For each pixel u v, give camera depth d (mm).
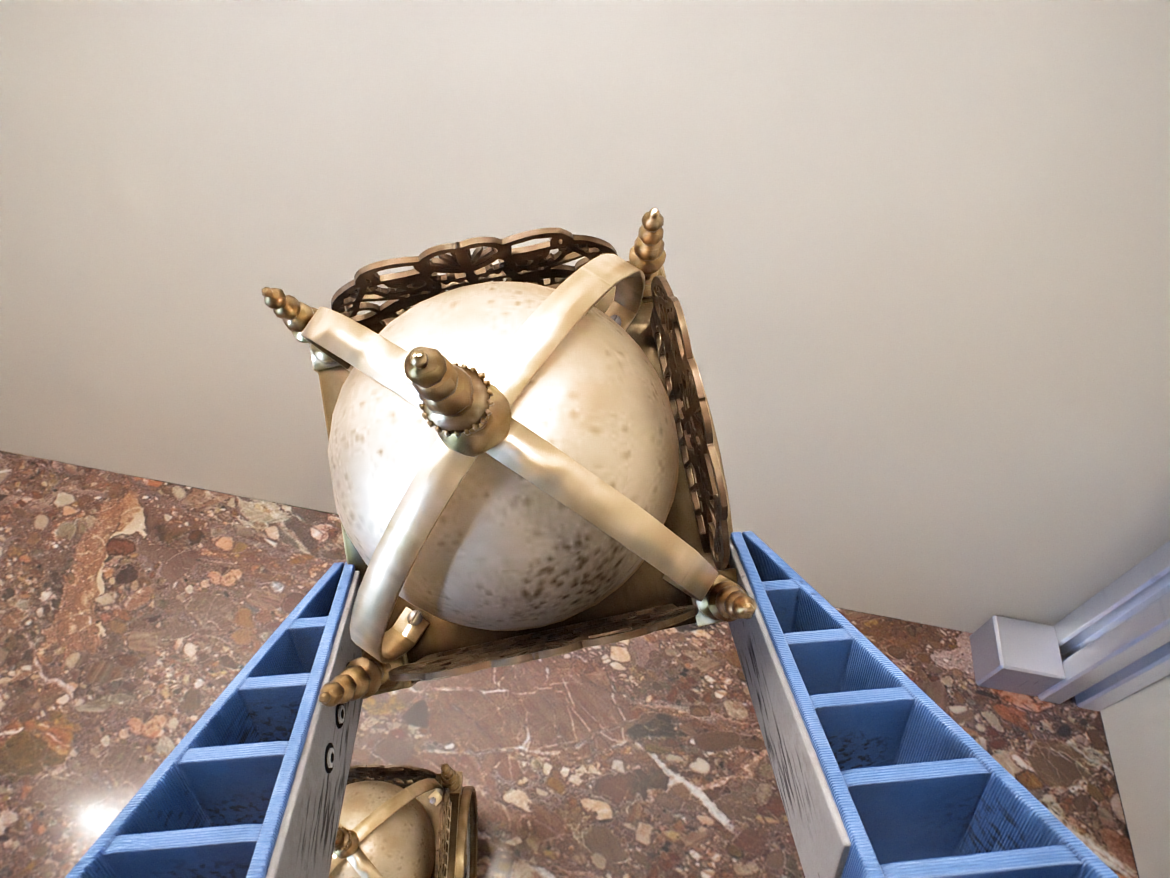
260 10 257
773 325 327
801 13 227
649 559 104
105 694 460
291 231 336
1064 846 93
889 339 321
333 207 320
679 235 299
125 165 323
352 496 110
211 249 354
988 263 283
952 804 107
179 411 473
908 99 241
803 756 110
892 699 114
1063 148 244
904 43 228
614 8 236
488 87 264
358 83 272
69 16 272
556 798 436
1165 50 217
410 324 113
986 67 229
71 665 470
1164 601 387
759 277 308
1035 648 468
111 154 319
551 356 106
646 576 145
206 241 350
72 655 474
